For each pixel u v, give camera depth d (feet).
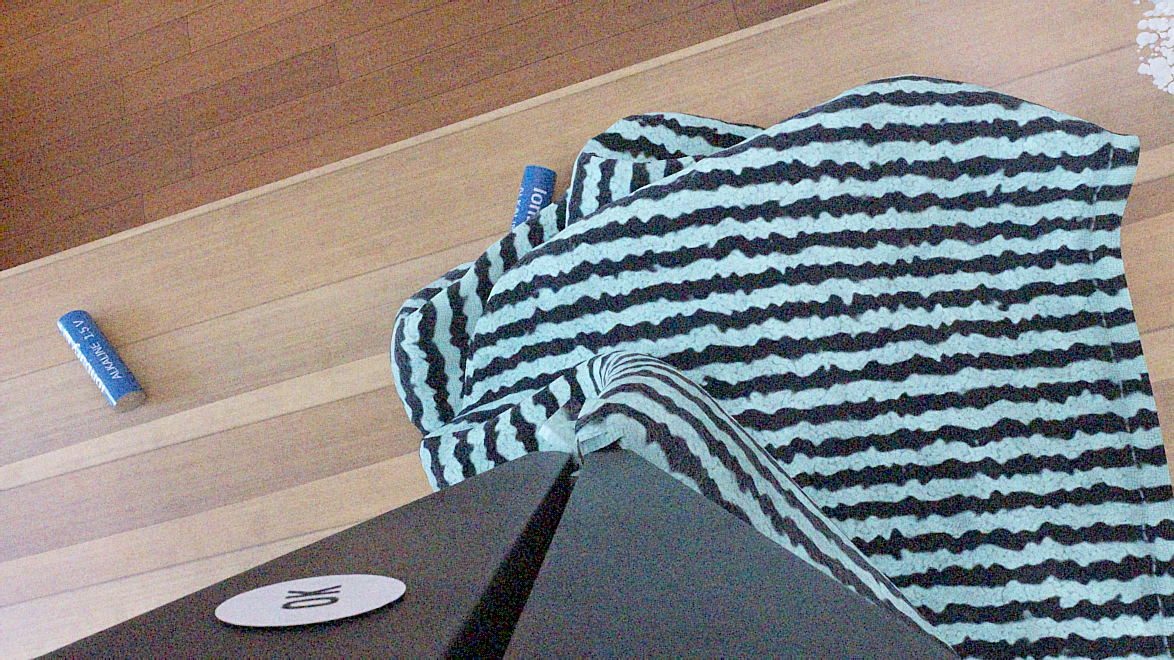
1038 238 0.698
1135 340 0.673
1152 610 0.634
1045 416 0.670
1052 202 0.684
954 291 0.699
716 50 0.818
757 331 0.667
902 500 0.674
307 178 0.899
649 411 0.430
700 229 0.667
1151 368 0.674
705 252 0.670
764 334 0.667
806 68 0.792
